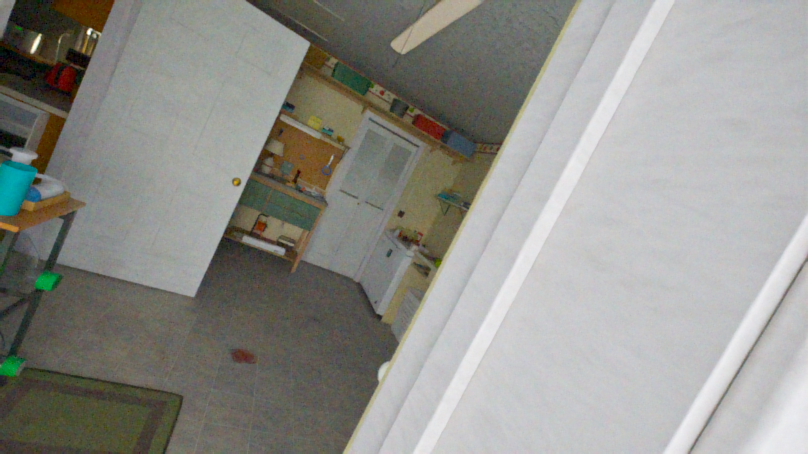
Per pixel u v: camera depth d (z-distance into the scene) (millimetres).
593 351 137
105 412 1483
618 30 181
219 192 2473
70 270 2245
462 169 4882
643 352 122
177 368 1899
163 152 2286
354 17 2793
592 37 213
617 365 128
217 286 2932
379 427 243
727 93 133
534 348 161
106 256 2321
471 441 171
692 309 115
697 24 155
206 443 1571
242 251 3925
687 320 115
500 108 3177
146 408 1588
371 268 4610
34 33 4352
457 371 183
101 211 2248
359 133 4397
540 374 153
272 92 2431
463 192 4608
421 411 195
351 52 3693
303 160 4259
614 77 170
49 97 2341
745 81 129
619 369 127
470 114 3779
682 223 128
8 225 1005
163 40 2136
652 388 116
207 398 1806
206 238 2520
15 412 1322
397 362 257
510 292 180
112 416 1481
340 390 2389
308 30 3628
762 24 132
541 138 217
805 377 95
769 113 118
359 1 2486
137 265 2402
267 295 3204
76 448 1305
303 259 4582
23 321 1357
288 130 4130
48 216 1143
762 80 124
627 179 154
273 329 2714
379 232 4783
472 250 232
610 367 130
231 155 2441
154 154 2271
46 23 4563
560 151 182
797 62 117
